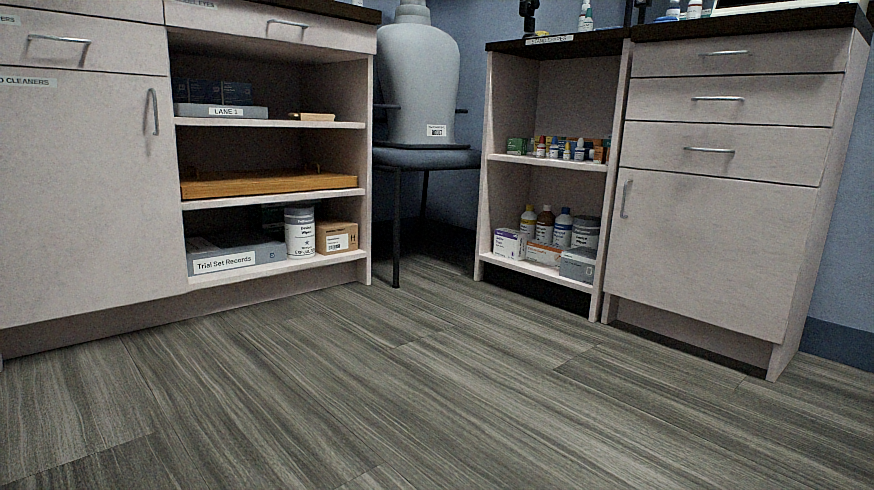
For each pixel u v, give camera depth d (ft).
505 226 5.760
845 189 3.718
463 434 2.836
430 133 5.566
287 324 4.245
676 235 3.866
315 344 3.892
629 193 4.109
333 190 4.904
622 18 4.829
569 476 2.520
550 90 5.513
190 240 4.783
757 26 3.196
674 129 3.762
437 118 5.597
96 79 3.242
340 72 5.125
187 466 2.474
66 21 3.063
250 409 2.989
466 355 3.811
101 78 3.260
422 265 6.151
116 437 2.665
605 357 3.862
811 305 3.992
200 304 4.318
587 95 5.185
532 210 5.764
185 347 3.744
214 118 3.921
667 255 3.943
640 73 3.893
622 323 4.555
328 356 3.705
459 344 3.996
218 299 4.422
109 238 3.497
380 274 5.727
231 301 4.511
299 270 4.938
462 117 6.643
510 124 5.427
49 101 3.094
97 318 3.778
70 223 3.314
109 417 2.837
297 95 5.819
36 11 2.951
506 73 5.202
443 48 5.581
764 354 3.737
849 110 3.366
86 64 3.186
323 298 4.893
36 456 2.478
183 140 5.064
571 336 4.230
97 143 3.325
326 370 3.497
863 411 3.192
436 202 7.280
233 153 5.449
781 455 2.728
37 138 3.092
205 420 2.859
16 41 2.917
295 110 5.843
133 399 3.030
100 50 3.222
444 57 5.578
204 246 4.587
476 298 5.065
